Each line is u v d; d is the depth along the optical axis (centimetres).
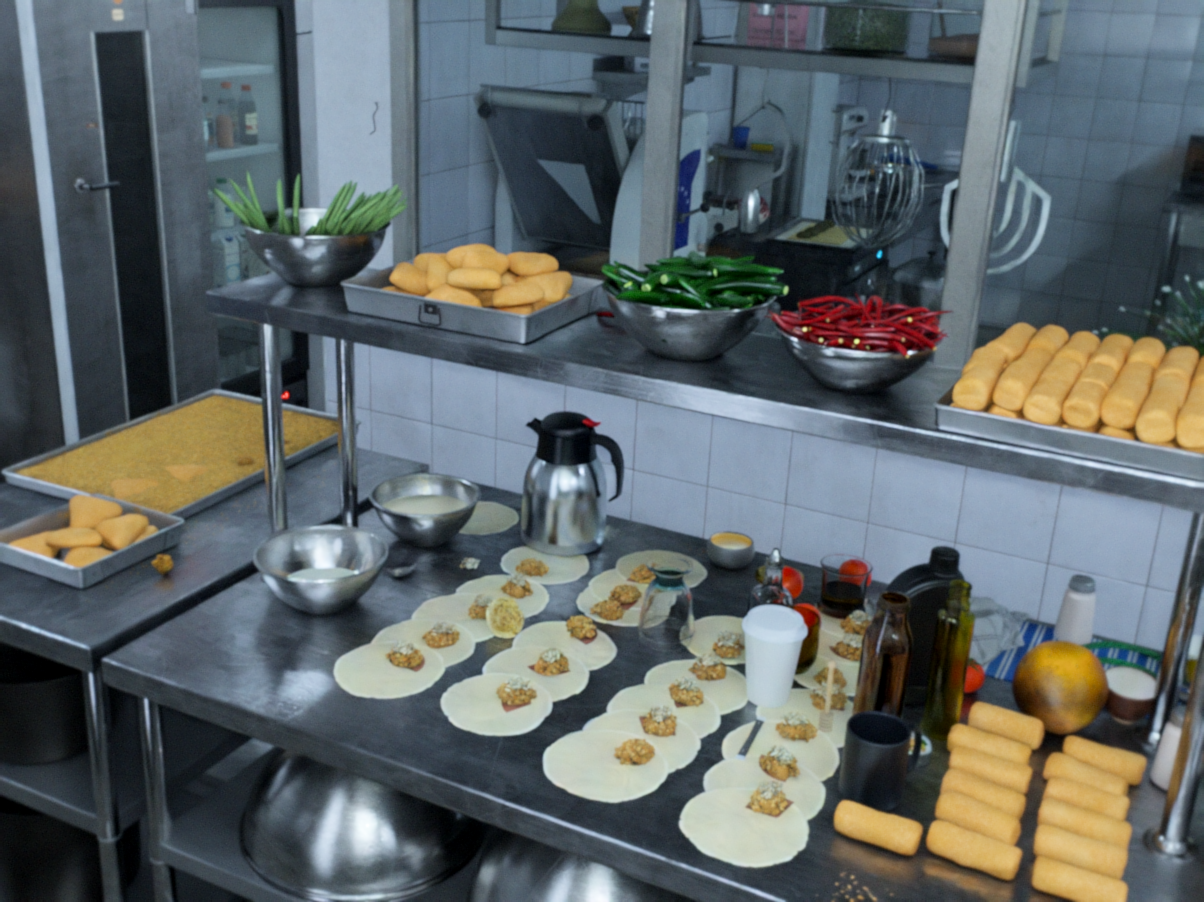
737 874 156.6
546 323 193.5
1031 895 155.7
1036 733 183.0
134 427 277.4
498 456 349.0
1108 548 282.8
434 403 353.4
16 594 210.8
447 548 236.5
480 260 197.5
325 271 210.1
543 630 209.7
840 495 307.4
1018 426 157.4
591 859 164.6
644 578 225.2
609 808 167.4
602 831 163.0
